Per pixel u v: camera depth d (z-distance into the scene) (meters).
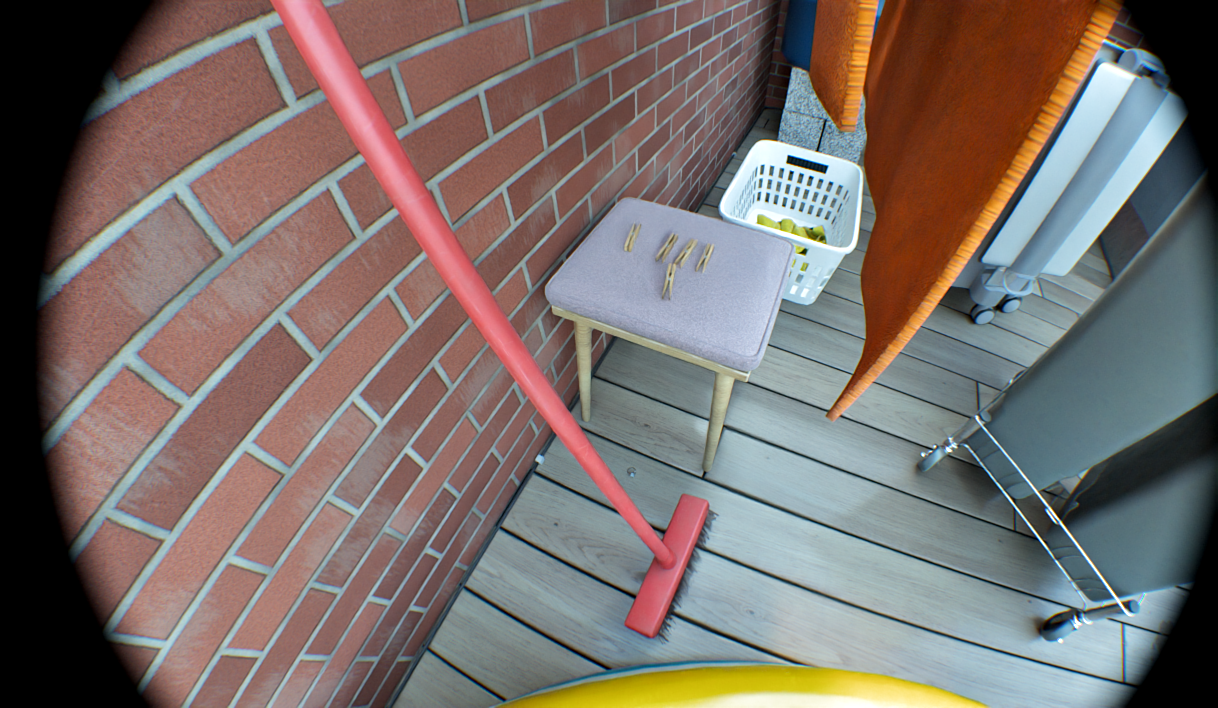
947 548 0.782
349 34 0.265
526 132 0.531
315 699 0.437
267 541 0.341
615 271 0.663
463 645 0.697
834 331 1.168
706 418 1.008
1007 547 0.765
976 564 0.752
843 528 0.830
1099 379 0.496
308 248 0.313
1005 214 0.932
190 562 0.261
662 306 0.618
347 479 0.434
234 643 0.311
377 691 0.580
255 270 0.273
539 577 0.785
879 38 0.469
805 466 0.923
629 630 0.724
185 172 0.199
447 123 0.405
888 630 0.694
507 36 0.424
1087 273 1.378
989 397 1.016
